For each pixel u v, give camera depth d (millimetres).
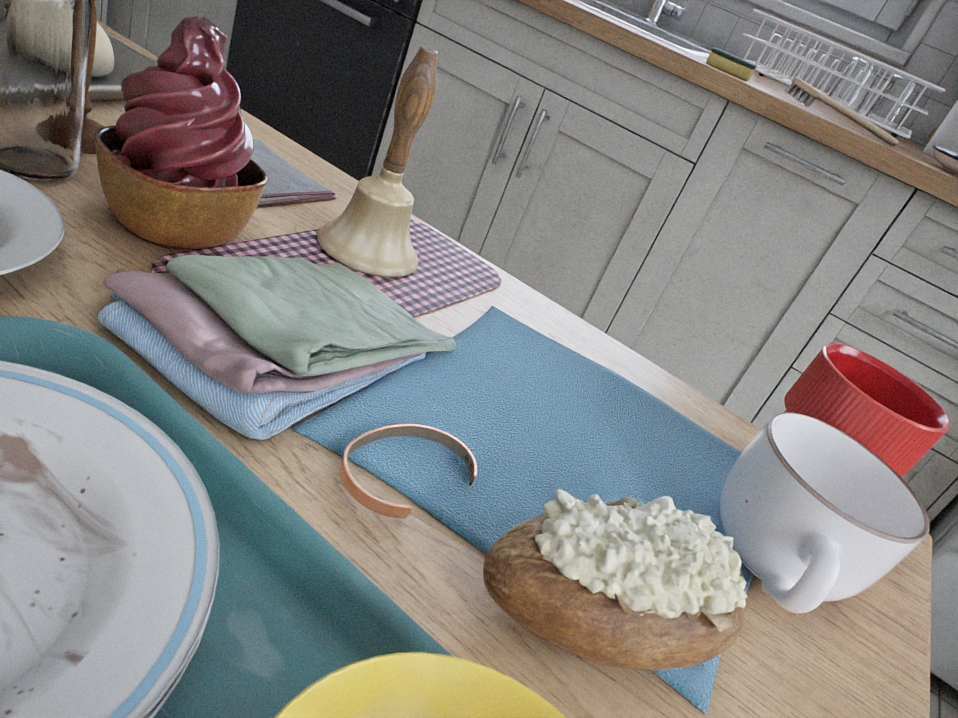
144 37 2351
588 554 300
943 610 1498
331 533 334
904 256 1433
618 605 296
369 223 545
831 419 440
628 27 1588
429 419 427
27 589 247
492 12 1730
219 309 399
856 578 373
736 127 1521
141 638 233
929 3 1851
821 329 1551
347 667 220
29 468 283
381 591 289
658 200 1650
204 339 374
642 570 297
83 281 423
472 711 241
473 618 322
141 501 276
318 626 287
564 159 1745
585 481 432
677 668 337
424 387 452
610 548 297
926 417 463
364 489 364
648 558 302
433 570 337
